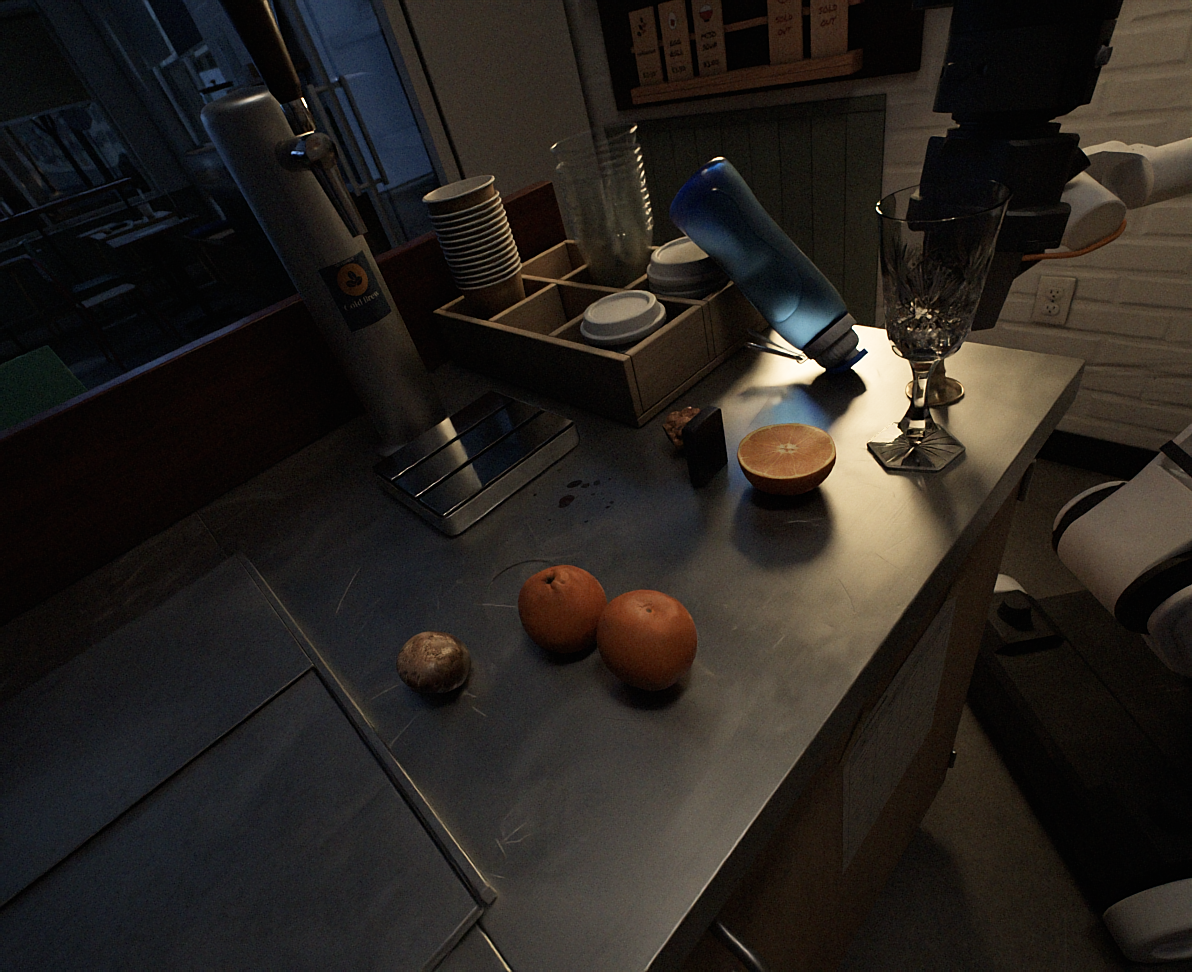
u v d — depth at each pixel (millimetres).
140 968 295
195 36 4190
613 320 562
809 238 1746
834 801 484
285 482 661
